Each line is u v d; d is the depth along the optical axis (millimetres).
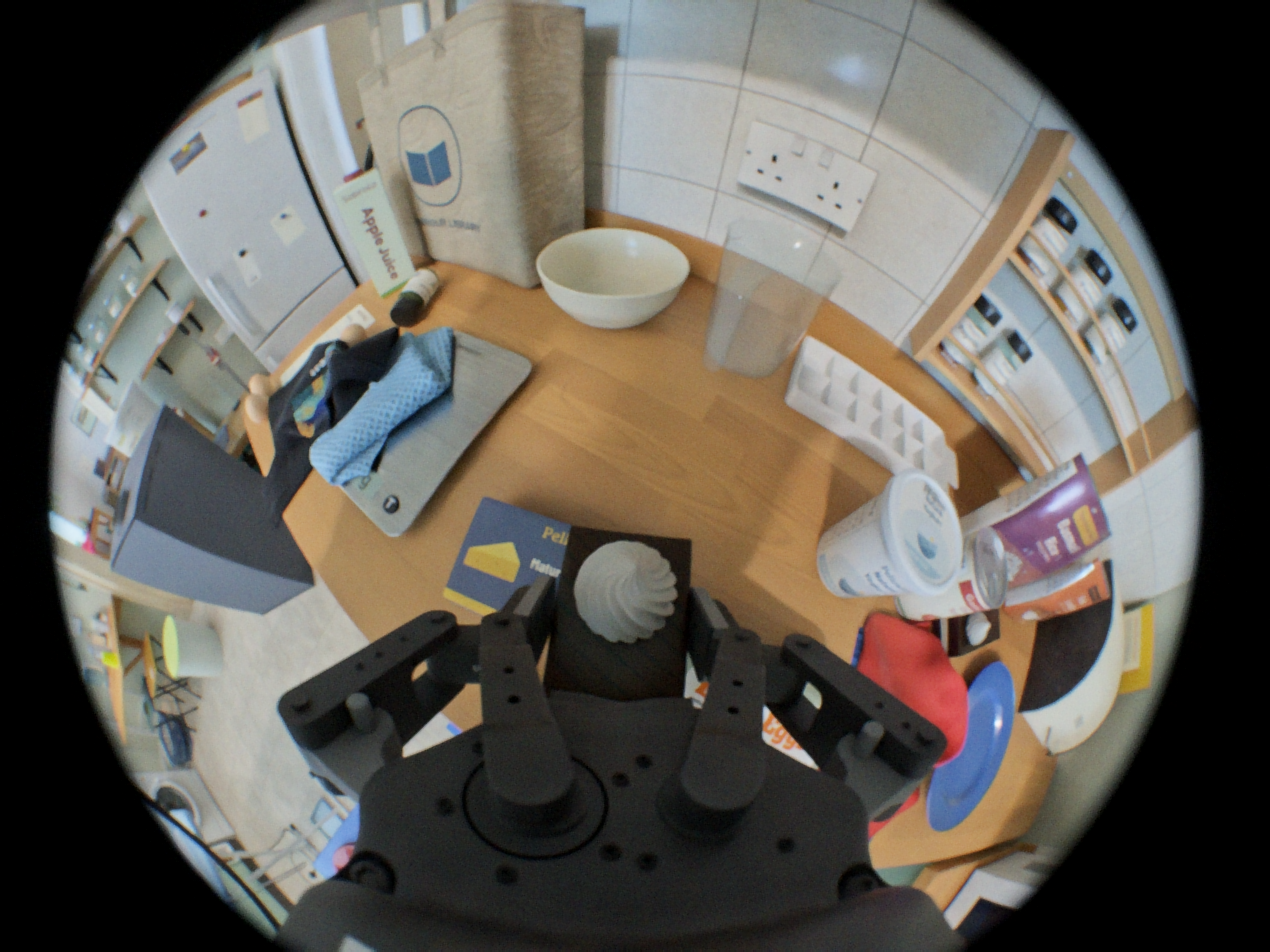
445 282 400
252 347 641
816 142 172
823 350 349
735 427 315
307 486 259
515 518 230
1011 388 220
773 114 176
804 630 240
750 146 213
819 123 159
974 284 156
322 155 399
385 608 224
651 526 270
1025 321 151
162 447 272
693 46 127
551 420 305
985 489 319
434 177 261
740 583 255
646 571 102
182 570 355
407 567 240
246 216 305
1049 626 188
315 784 582
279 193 369
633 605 100
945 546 159
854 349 367
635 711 56
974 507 303
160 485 258
